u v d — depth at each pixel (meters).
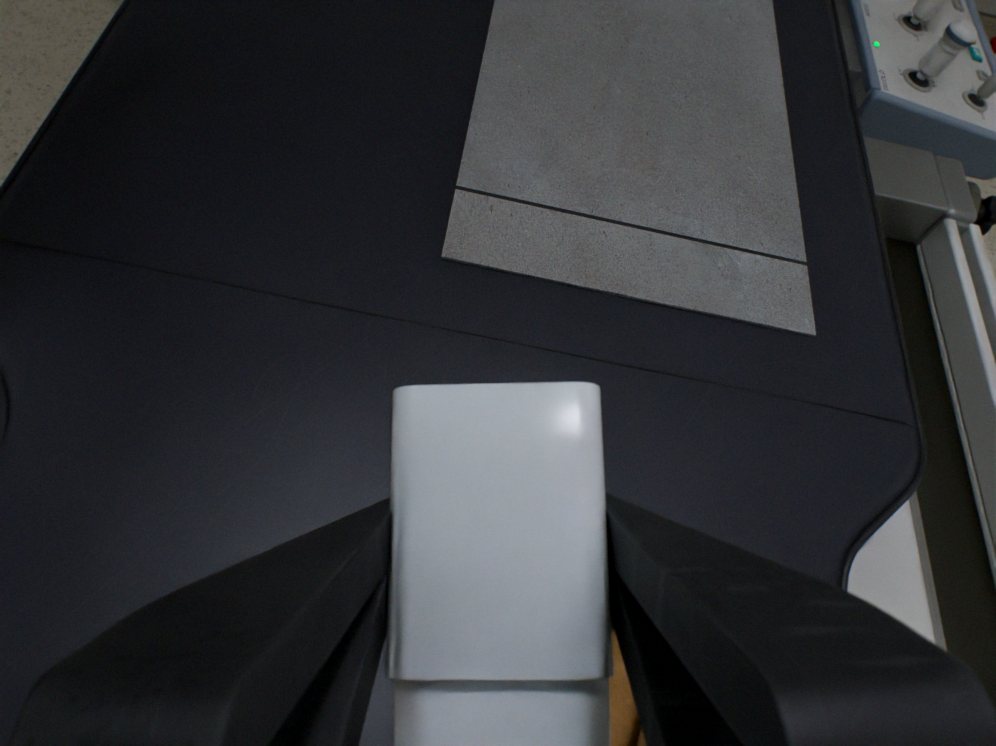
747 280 0.518
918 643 0.074
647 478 0.429
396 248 0.483
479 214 0.506
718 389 0.469
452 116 0.555
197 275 0.446
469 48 0.600
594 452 0.128
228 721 0.067
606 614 0.122
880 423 0.479
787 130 0.611
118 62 0.526
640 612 0.119
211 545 0.368
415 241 0.489
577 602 0.120
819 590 0.088
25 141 1.575
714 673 0.081
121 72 0.522
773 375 0.482
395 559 0.125
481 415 0.129
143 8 0.560
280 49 0.560
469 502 0.125
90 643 0.077
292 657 0.082
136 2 0.565
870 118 0.793
